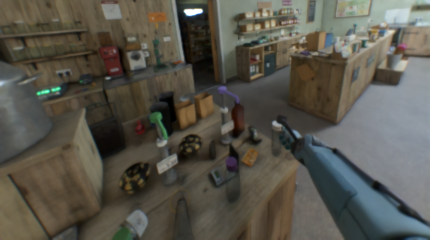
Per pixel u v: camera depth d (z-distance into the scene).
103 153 0.793
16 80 0.433
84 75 2.045
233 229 0.475
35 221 0.454
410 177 1.376
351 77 2.151
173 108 1.012
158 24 2.654
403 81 3.096
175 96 2.438
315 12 6.098
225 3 3.436
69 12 1.980
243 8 3.784
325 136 1.920
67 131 0.513
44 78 1.956
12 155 0.413
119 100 1.973
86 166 0.537
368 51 2.495
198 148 0.724
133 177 0.592
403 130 1.895
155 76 2.199
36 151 0.435
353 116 2.228
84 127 0.637
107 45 2.114
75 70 2.119
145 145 0.855
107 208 0.565
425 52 4.216
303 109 2.450
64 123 0.563
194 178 0.645
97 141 0.767
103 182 0.666
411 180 1.352
